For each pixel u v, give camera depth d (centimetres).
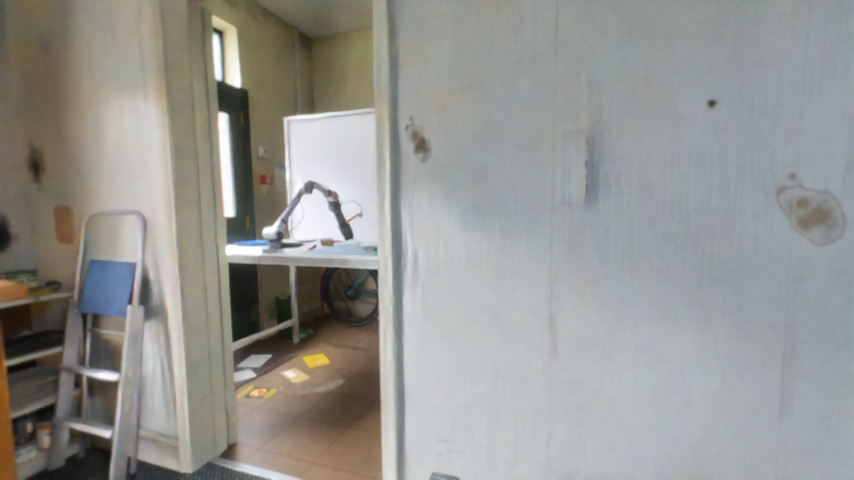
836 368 92.5
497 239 116.9
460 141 118.1
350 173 300.9
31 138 189.1
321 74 400.7
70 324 173.9
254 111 331.3
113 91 167.3
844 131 88.4
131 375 161.4
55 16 175.3
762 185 94.1
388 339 130.3
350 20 364.8
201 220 170.2
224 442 185.3
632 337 106.7
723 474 102.3
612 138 104.1
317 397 235.8
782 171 92.6
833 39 87.7
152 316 171.6
